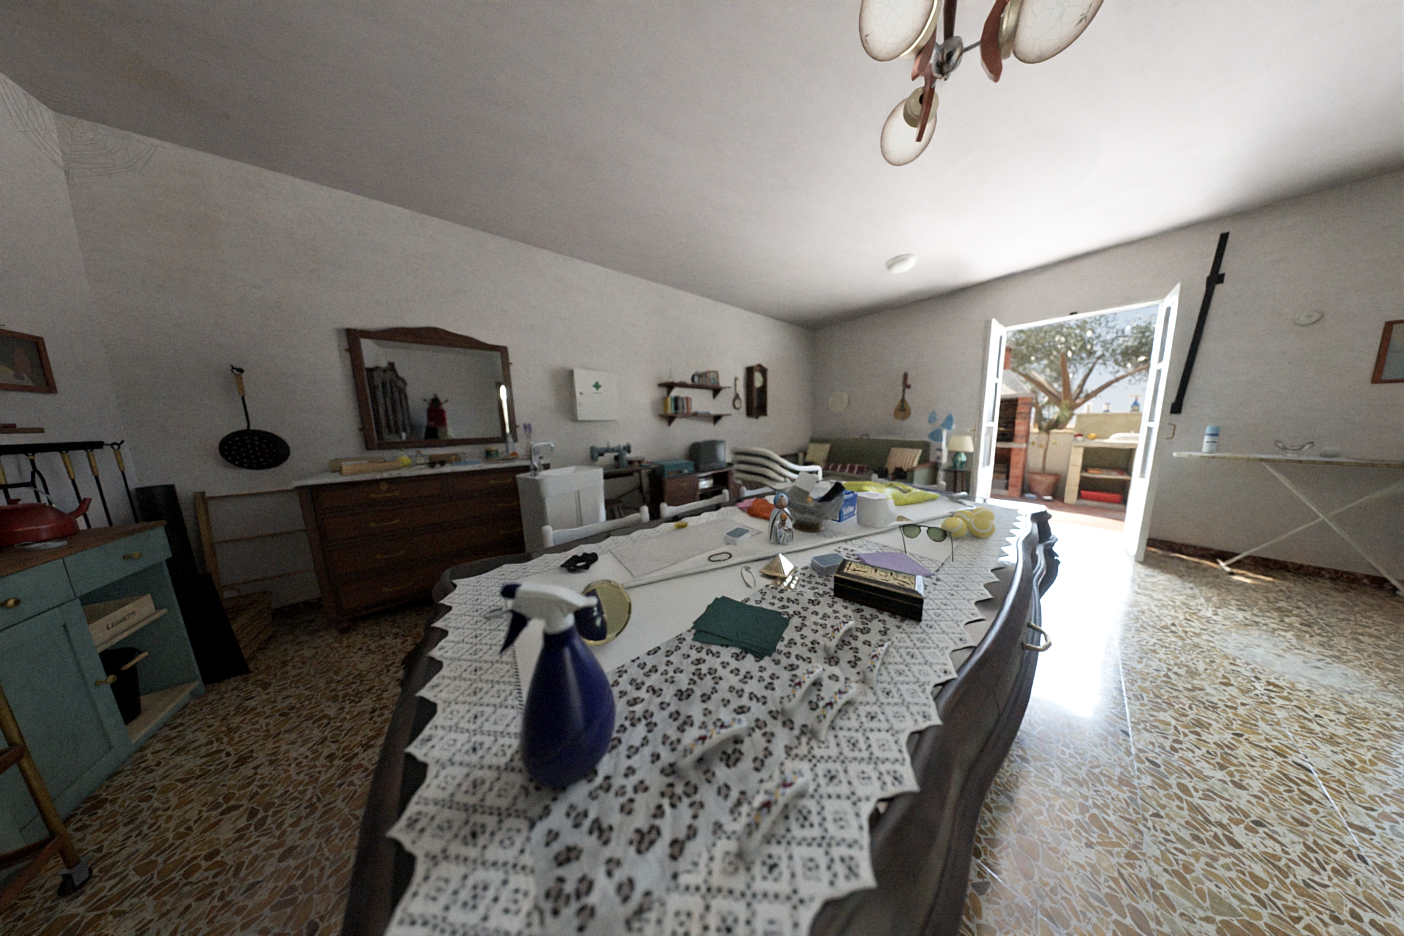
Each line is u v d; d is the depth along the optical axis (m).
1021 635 0.601
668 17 1.050
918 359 3.825
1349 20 1.008
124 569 1.009
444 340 2.120
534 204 1.963
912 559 0.799
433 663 0.471
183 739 1.049
